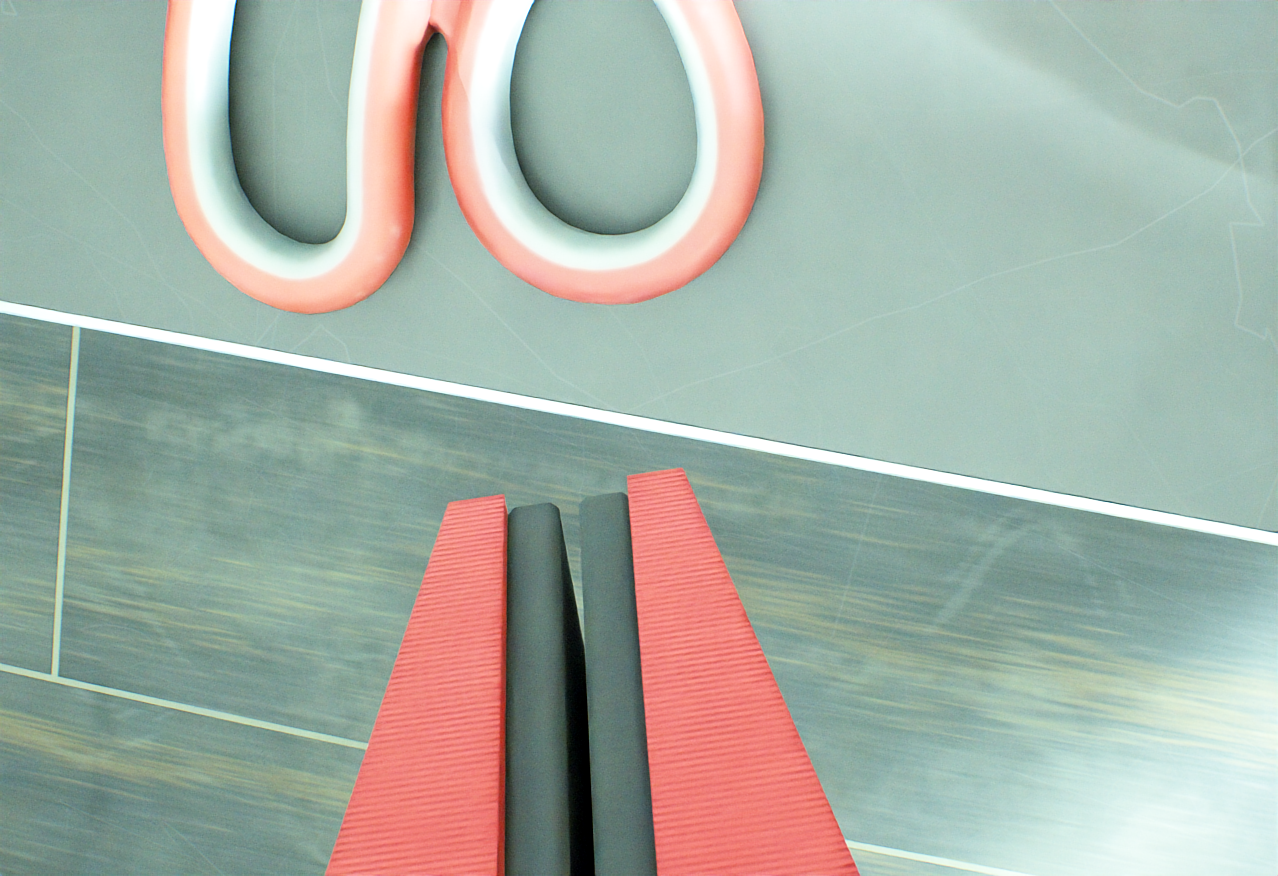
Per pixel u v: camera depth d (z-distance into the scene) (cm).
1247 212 29.0
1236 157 28.9
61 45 31.0
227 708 136.6
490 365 31.2
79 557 135.7
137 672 137.0
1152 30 28.7
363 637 134.0
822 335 30.4
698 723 7.7
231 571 134.3
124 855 140.4
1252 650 125.5
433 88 30.4
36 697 138.6
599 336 30.9
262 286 30.2
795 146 29.8
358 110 29.4
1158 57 28.7
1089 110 29.1
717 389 30.8
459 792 7.6
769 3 29.4
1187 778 128.0
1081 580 126.1
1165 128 28.9
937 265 29.9
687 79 29.8
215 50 29.8
